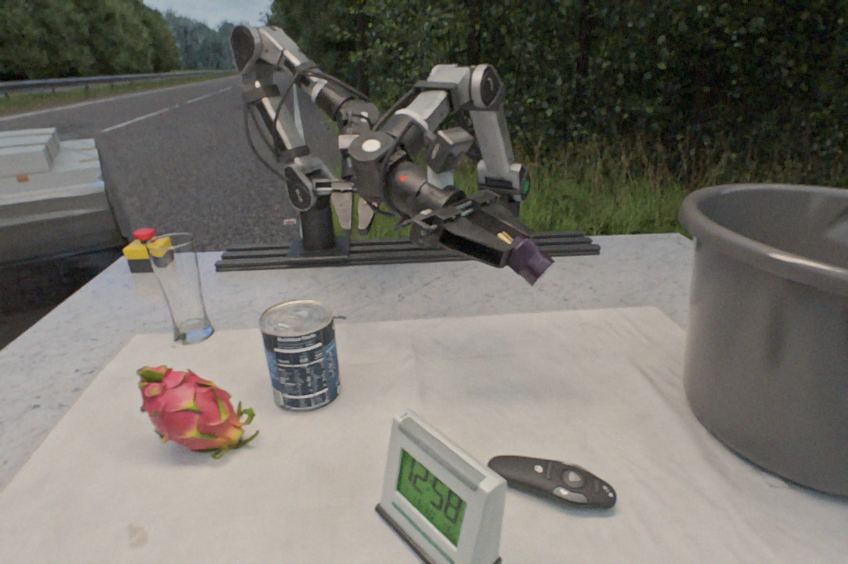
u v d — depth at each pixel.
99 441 0.514
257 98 0.865
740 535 0.406
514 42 4.554
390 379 0.616
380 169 0.537
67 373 0.632
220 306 0.806
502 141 0.845
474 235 0.483
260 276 0.919
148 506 0.438
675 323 0.740
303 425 0.538
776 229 0.577
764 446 0.442
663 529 0.412
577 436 0.518
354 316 0.771
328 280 0.899
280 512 0.432
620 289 0.854
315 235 0.945
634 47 4.394
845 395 0.371
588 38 4.687
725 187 0.554
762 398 0.425
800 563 0.381
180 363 0.651
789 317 0.377
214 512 0.432
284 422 0.542
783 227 0.575
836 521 0.416
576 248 0.993
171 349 0.682
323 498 0.446
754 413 0.438
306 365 0.525
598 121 4.559
